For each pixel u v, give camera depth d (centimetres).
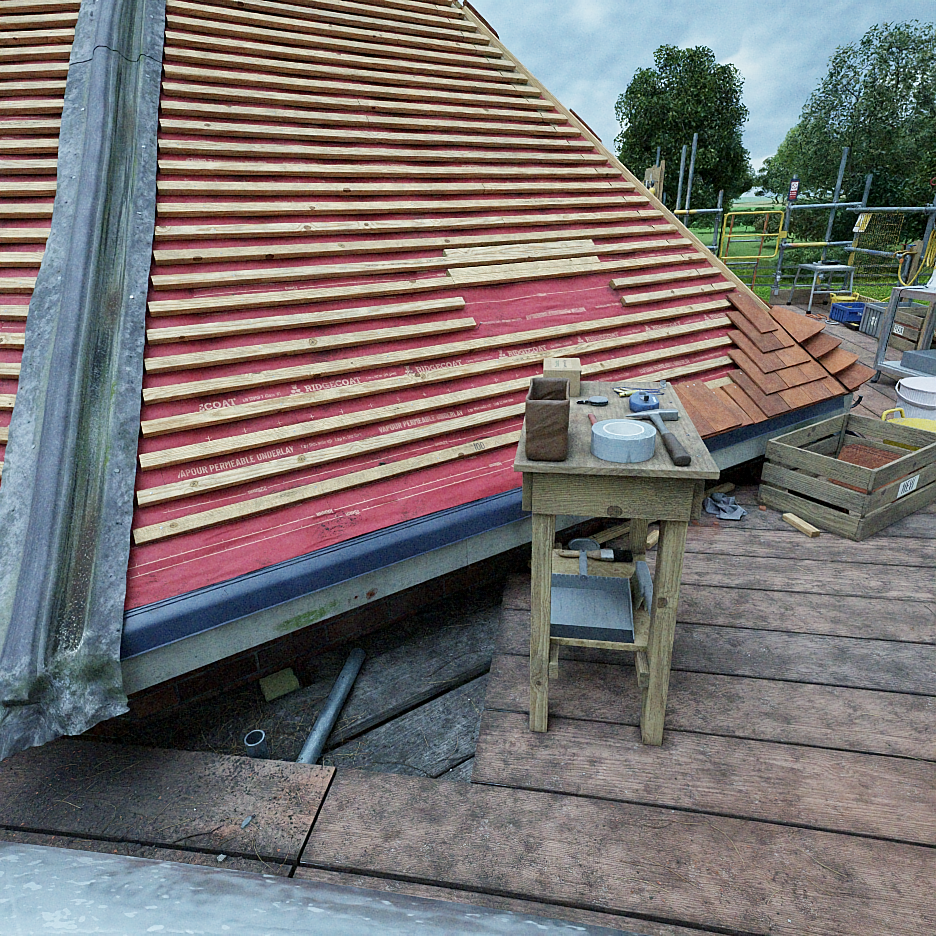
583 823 131.9
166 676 147.8
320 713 168.5
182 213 202.6
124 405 162.4
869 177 705.0
